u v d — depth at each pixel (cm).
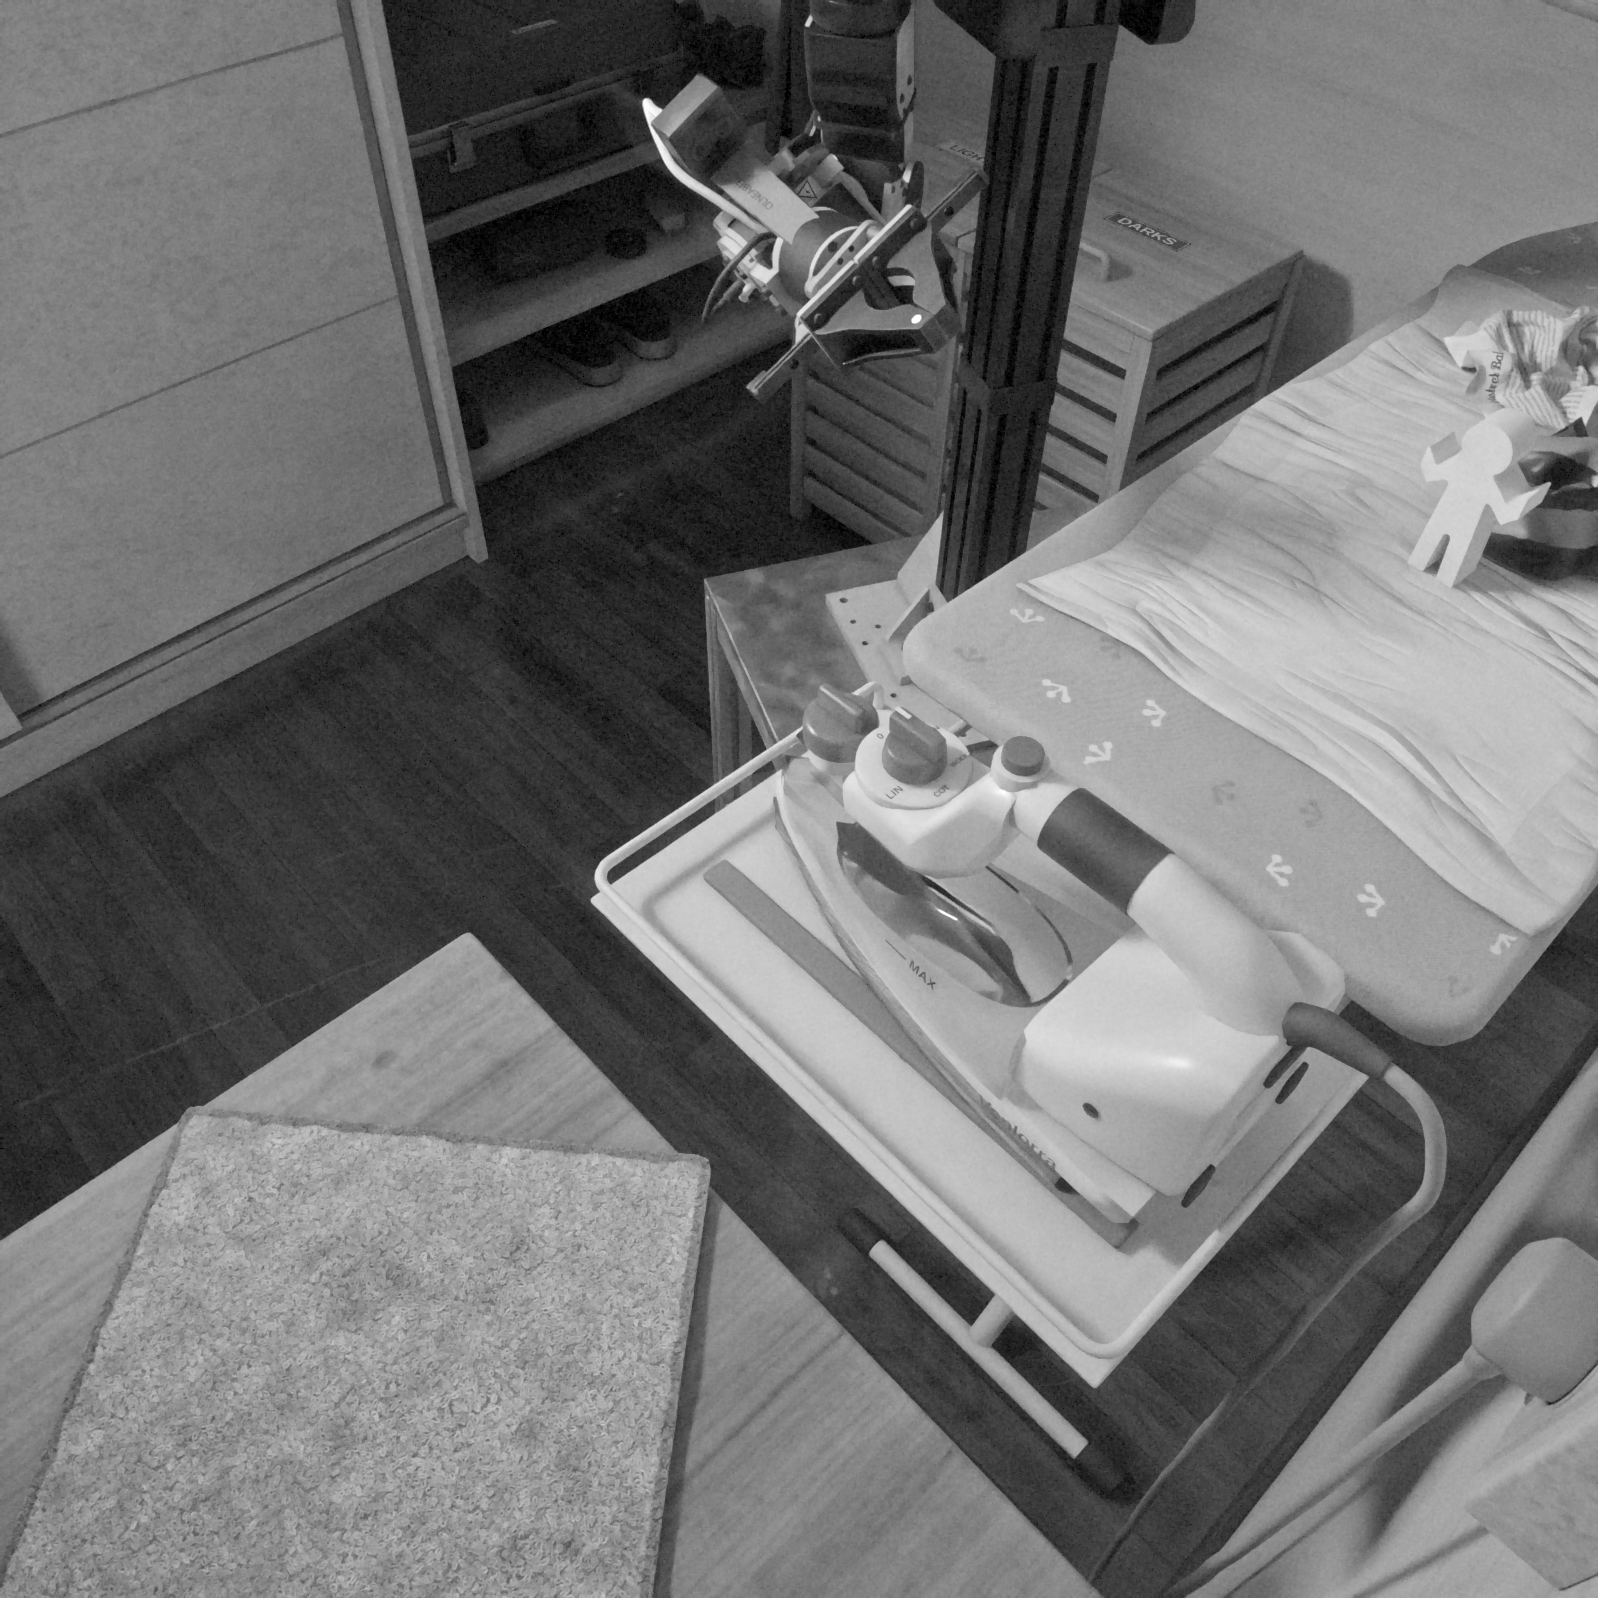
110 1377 47.1
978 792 53.3
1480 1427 55.5
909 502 206.4
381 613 210.3
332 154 165.9
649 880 68.4
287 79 156.6
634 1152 53.5
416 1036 57.4
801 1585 43.6
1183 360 166.7
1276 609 80.3
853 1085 60.8
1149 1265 55.3
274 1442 45.8
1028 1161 57.3
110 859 176.8
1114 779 71.1
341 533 200.8
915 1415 47.3
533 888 174.8
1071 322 161.8
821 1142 151.5
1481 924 65.0
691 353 251.7
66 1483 44.7
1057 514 152.6
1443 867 67.1
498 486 232.9
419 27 188.3
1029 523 121.4
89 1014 160.8
